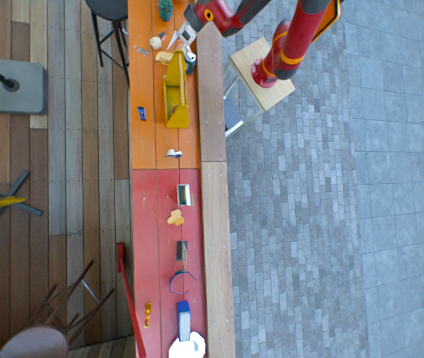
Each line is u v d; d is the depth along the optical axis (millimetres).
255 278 2191
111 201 1814
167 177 1042
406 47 3176
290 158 2412
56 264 1667
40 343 1018
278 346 2222
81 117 1783
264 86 1249
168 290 1012
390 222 2846
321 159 2549
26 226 1622
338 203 2591
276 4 2482
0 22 1649
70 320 1673
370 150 2812
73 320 1577
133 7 1041
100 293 1752
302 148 2473
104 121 1835
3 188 1593
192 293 1046
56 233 1679
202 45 1088
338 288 2514
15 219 1604
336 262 2529
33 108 1619
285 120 2422
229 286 1055
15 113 1626
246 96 2283
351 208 2649
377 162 2837
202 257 1072
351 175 2680
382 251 2769
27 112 1616
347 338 2506
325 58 2668
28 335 1005
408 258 2910
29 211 1603
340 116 2685
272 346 2202
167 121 994
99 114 1826
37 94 1632
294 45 721
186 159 1077
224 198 1075
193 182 1081
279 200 2333
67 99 1758
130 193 1865
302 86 2526
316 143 2544
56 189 1696
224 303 1041
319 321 2398
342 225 2586
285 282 2298
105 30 1882
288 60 802
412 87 3161
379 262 2740
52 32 1754
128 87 1913
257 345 2149
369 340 2610
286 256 2318
